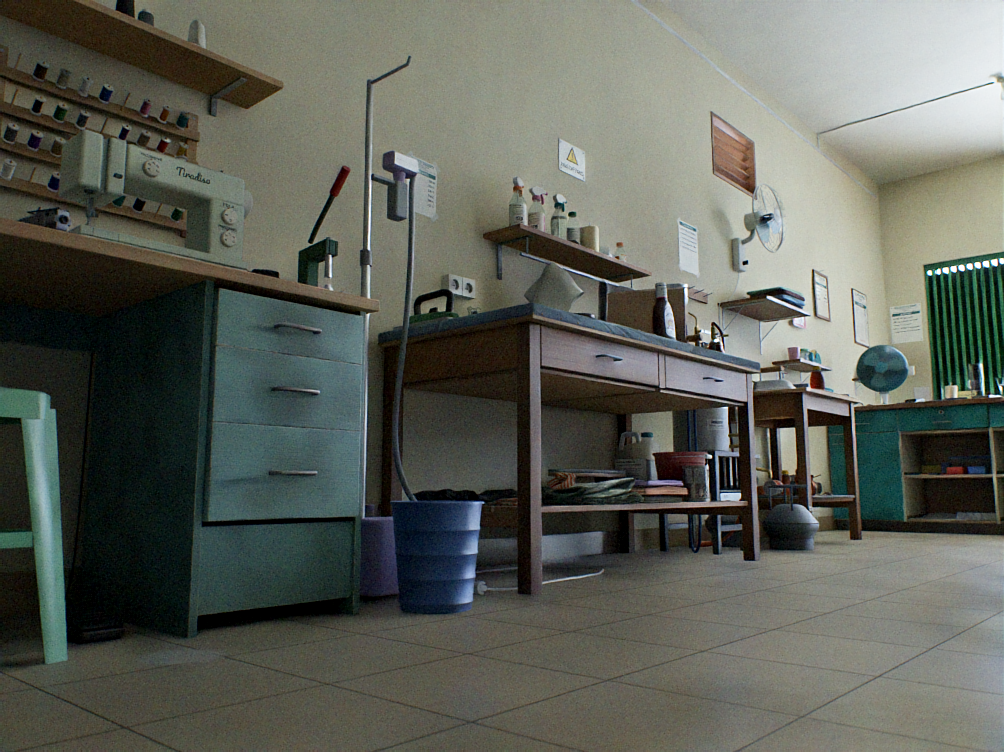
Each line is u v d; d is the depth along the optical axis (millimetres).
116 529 1843
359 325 1949
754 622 1767
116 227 2141
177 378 1720
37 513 1375
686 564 3125
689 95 4685
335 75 2743
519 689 1178
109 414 1934
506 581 2556
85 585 1925
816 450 5618
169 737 952
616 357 2582
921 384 6861
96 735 960
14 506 1901
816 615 1864
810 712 1056
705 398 3123
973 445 5571
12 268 1594
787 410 4241
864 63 5197
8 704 1099
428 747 914
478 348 2473
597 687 1190
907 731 972
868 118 5969
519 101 3486
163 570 1674
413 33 3041
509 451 3224
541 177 3552
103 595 1853
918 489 5646
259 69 2519
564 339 2450
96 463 1955
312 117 2654
